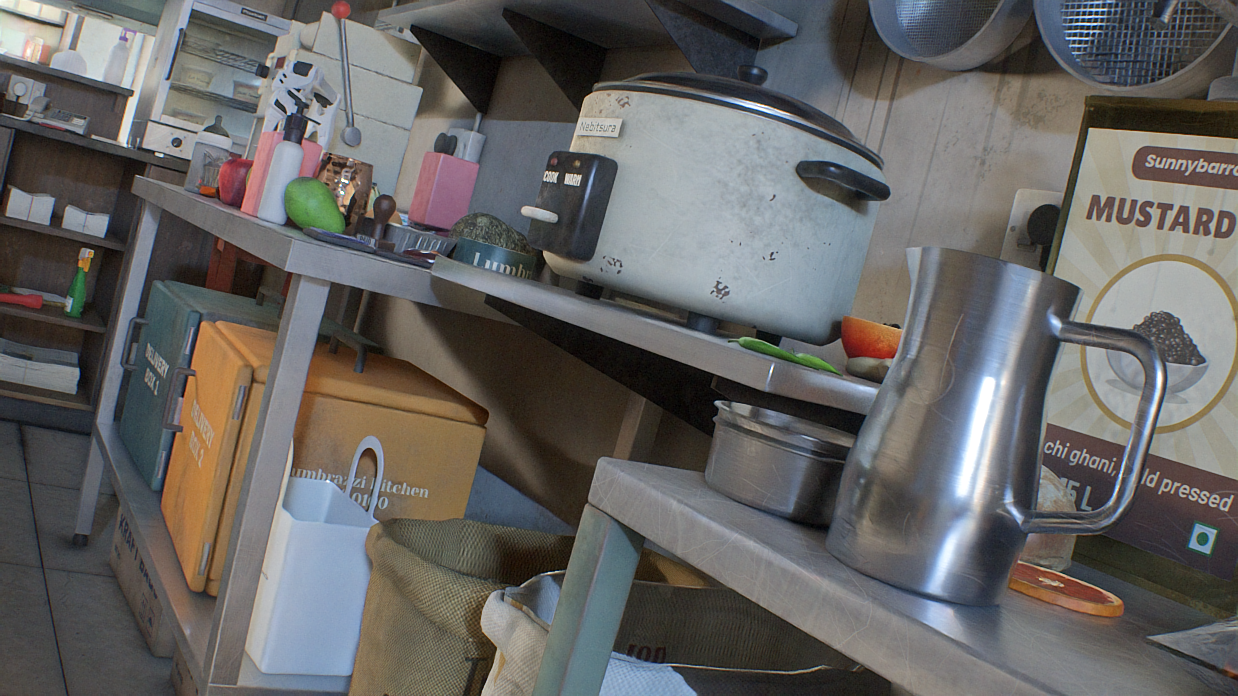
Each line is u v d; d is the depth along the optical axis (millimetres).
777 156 969
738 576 526
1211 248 676
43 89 3405
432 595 1039
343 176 1466
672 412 1310
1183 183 702
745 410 682
